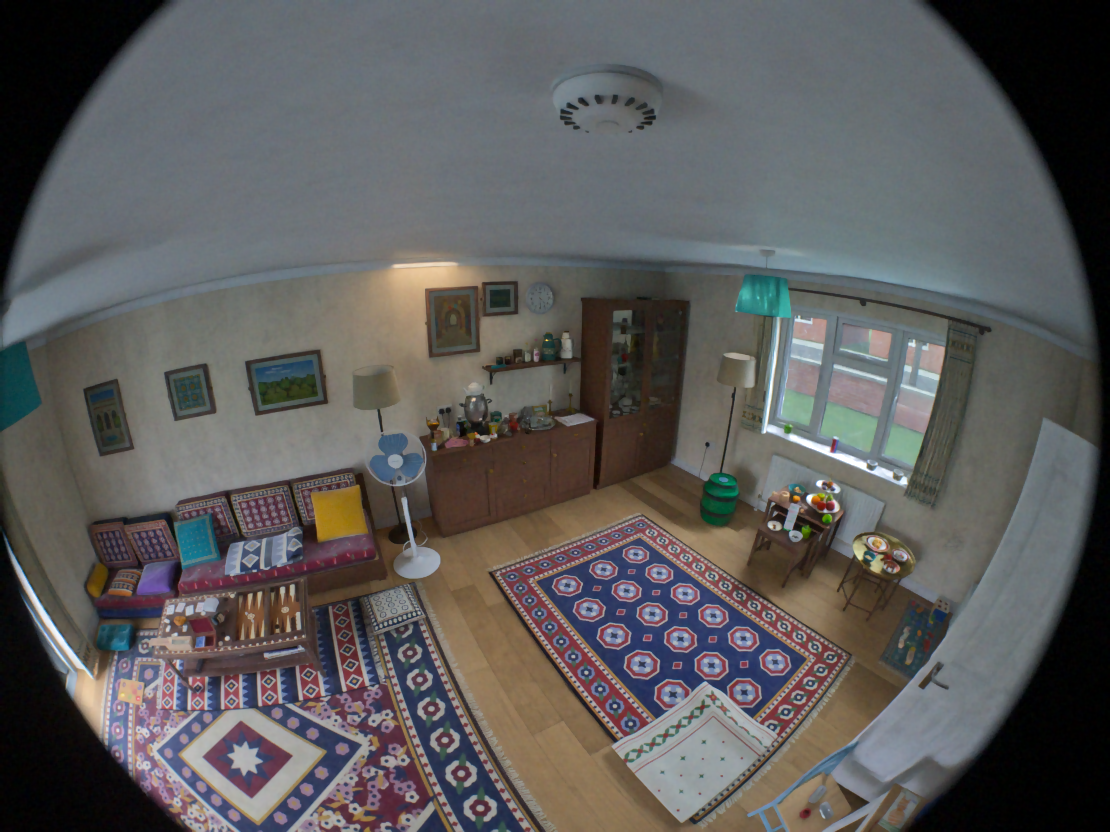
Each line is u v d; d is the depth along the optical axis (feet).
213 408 7.620
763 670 6.013
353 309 9.009
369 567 8.573
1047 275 0.909
